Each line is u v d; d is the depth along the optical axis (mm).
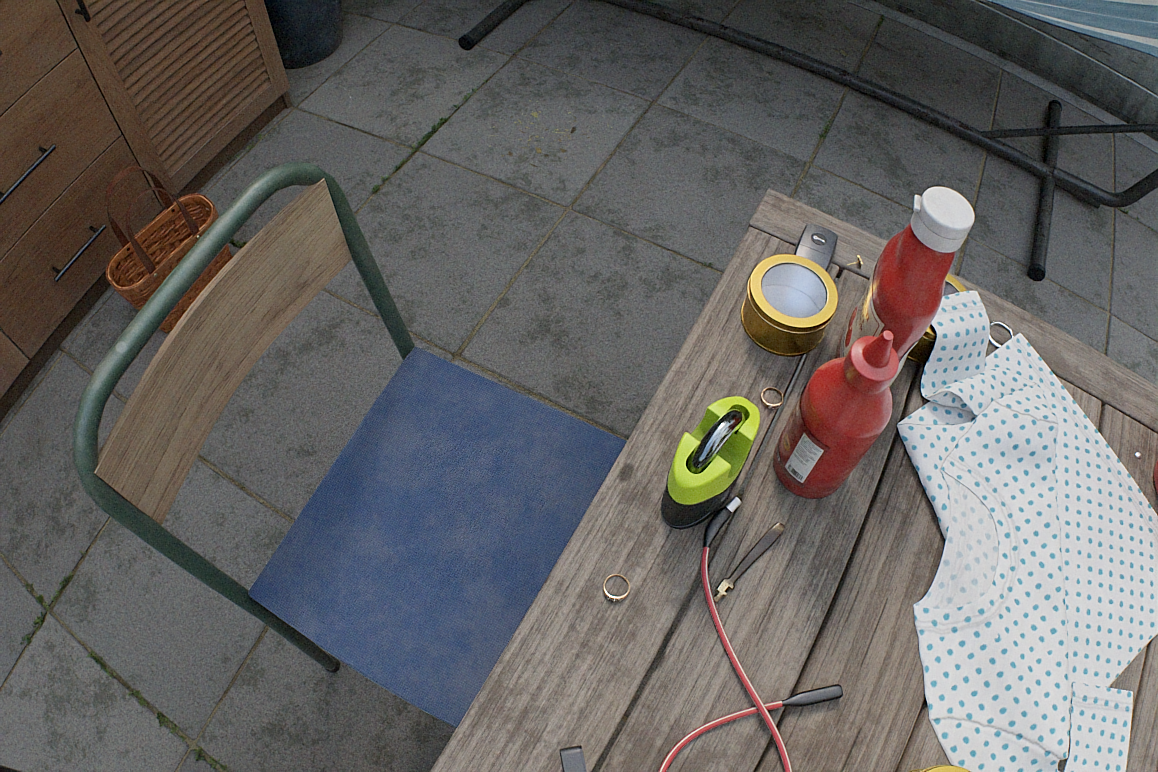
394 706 1171
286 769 1106
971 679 499
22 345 1366
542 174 1756
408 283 1592
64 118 1228
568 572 545
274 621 821
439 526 809
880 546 556
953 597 529
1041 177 1805
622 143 1818
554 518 817
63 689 1132
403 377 899
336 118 1867
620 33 2062
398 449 853
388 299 836
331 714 1158
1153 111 1914
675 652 517
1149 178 1595
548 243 1649
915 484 581
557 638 521
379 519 811
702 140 1829
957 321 601
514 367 1494
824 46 2074
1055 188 1823
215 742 1118
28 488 1330
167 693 1152
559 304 1569
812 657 516
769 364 634
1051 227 1744
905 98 1881
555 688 503
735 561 550
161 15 1335
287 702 1163
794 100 1929
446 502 823
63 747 1077
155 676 1165
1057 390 626
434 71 1963
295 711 1156
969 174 1822
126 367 524
